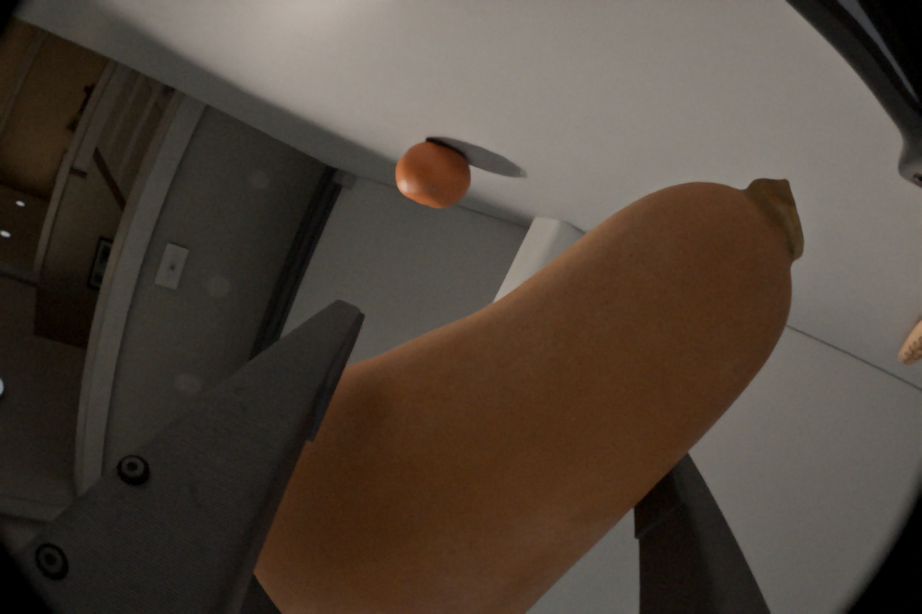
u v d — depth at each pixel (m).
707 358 0.051
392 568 0.059
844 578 0.275
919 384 0.272
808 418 0.372
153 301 1.065
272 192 1.234
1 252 2.311
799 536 0.335
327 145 0.644
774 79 0.109
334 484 0.065
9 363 1.427
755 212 0.053
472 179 0.486
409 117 0.353
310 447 0.070
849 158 0.116
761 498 0.380
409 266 0.741
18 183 3.967
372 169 0.706
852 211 0.144
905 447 0.278
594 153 0.262
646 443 0.055
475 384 0.063
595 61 0.163
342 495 0.064
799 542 0.333
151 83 2.532
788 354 0.404
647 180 0.261
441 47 0.208
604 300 0.057
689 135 0.181
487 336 0.066
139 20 0.291
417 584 0.059
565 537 0.059
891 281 0.167
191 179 1.046
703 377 0.052
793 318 0.369
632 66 0.153
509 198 0.499
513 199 0.495
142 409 1.110
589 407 0.055
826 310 0.286
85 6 0.268
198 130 1.012
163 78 0.547
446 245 0.708
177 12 0.256
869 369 0.335
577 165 0.297
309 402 0.053
